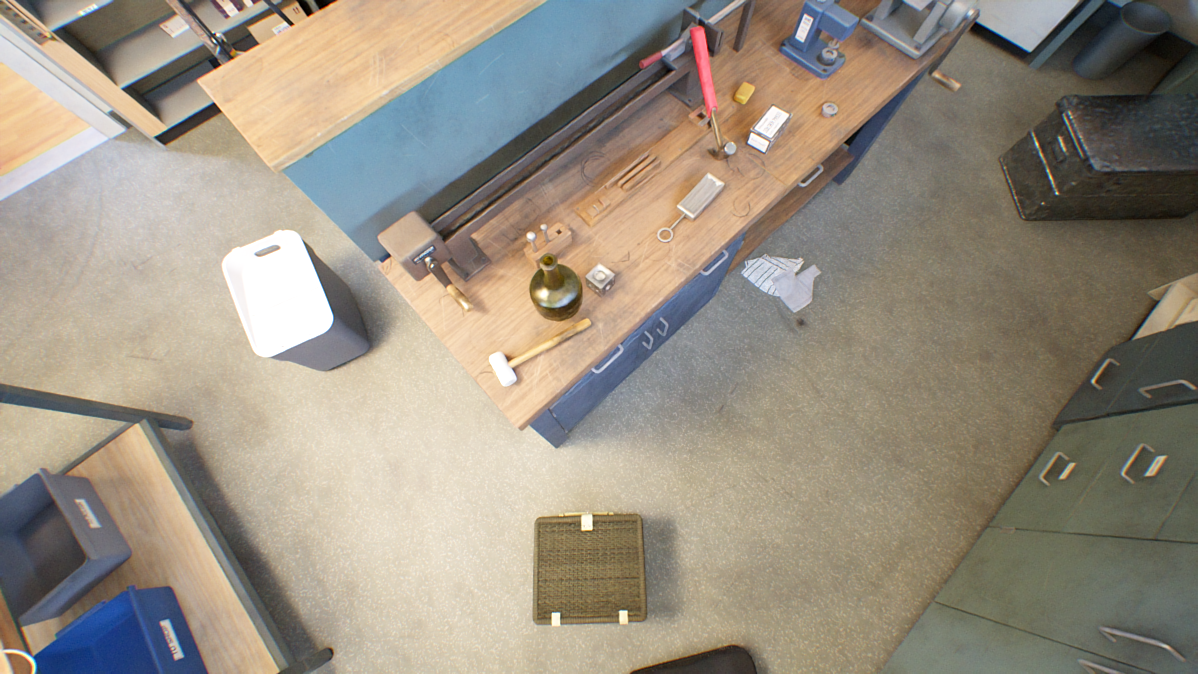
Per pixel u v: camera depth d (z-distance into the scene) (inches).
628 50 51.00
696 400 73.20
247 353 77.14
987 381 73.47
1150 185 74.23
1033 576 50.51
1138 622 38.78
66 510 56.18
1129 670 36.59
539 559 58.33
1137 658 36.80
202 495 69.51
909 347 75.60
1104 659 38.60
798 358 75.28
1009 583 52.28
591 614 56.14
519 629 62.86
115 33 83.69
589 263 46.23
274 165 28.16
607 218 47.99
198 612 57.21
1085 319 76.76
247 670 55.04
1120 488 50.64
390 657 62.00
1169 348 62.07
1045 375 73.64
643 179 48.83
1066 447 62.57
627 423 72.14
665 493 68.52
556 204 48.69
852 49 55.55
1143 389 57.77
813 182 78.21
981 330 76.40
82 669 53.75
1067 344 75.33
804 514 67.22
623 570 57.76
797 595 63.70
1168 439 50.76
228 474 70.49
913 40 54.71
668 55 46.80
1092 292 78.39
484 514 67.94
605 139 51.52
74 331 79.03
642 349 62.70
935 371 74.16
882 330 76.68
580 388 52.57
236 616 57.00
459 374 75.30
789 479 68.91
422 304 44.99
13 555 58.61
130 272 82.78
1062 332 76.05
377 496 69.05
